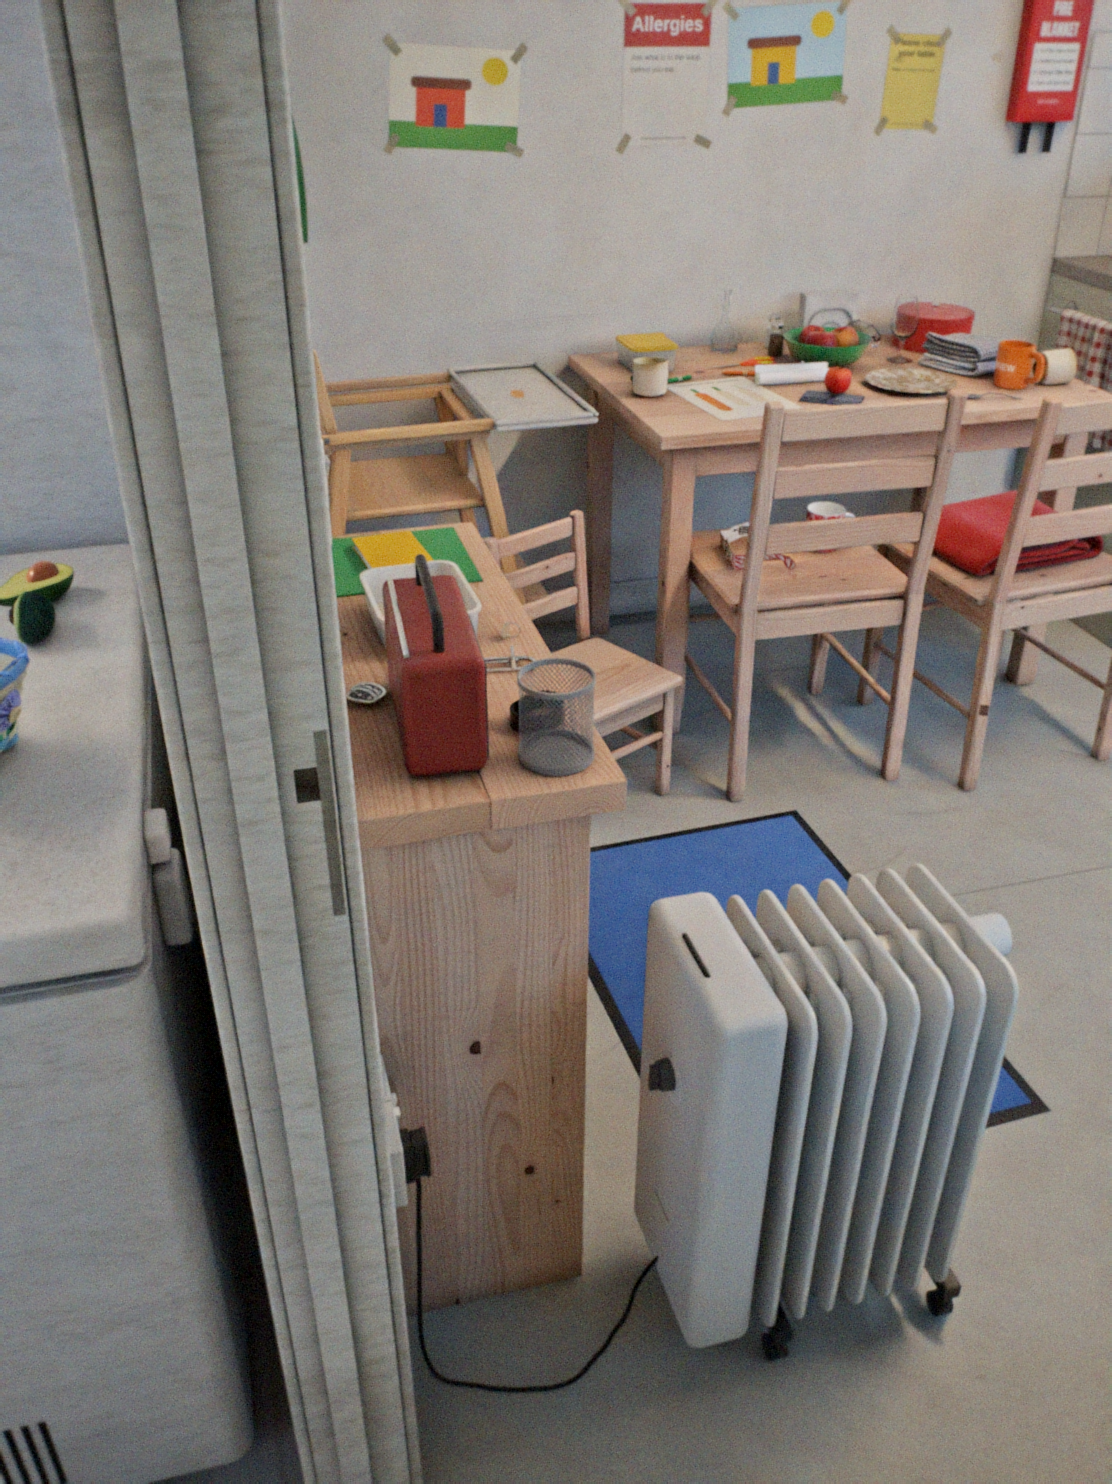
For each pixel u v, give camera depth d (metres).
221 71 0.699
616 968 2.295
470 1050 1.479
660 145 2.999
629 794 2.796
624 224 3.070
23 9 1.502
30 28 1.513
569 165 2.968
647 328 3.215
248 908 0.983
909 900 1.496
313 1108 1.090
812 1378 1.619
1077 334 3.264
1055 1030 2.162
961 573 2.718
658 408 2.761
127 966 1.099
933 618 3.573
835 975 1.427
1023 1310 1.701
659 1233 1.621
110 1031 1.125
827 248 3.233
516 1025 1.479
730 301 3.236
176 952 1.406
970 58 3.086
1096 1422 1.565
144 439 0.787
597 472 3.243
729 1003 1.321
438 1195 1.590
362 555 1.818
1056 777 2.855
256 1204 1.155
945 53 3.065
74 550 1.781
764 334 3.305
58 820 1.204
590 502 3.297
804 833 2.658
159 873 1.243
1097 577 2.705
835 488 2.435
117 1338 1.326
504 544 2.587
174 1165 1.230
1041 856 2.595
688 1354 1.648
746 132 3.036
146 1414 1.400
